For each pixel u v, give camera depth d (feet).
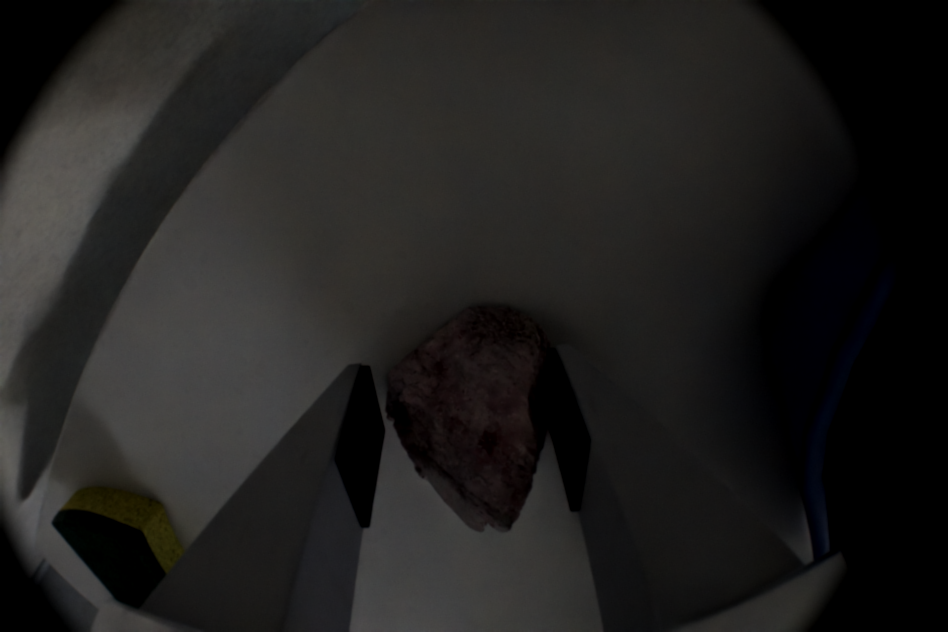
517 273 0.330
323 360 0.365
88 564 0.426
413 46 0.264
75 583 0.663
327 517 0.220
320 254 0.329
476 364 0.306
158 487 0.448
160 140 0.359
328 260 0.331
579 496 0.259
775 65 0.234
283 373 0.372
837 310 0.206
